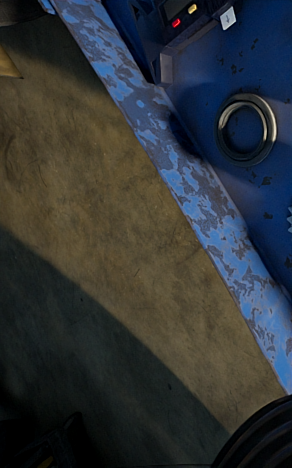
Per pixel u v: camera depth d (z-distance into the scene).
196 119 0.251
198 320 1.593
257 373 1.433
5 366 3.482
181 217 1.482
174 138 0.243
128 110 0.221
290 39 0.193
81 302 2.285
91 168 1.809
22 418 3.498
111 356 2.206
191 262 1.520
